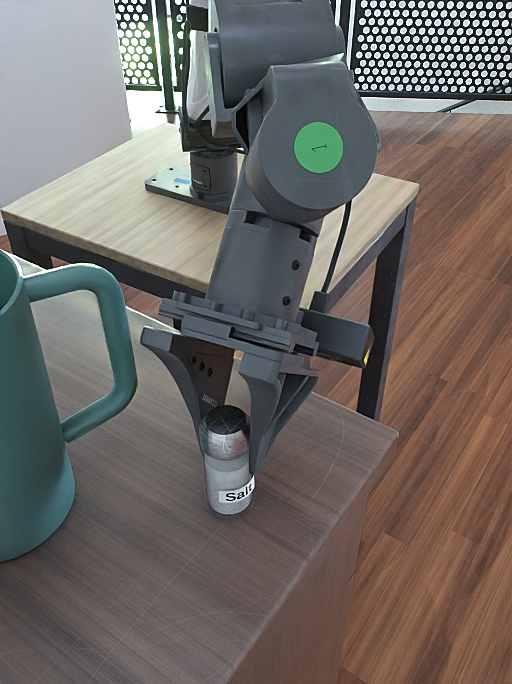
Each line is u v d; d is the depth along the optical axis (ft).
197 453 1.604
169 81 11.158
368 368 3.633
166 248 2.560
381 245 2.803
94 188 2.964
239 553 1.390
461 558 4.662
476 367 6.232
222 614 1.286
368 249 2.663
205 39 1.245
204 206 2.812
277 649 1.573
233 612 1.289
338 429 1.663
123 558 1.383
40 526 1.376
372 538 4.790
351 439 1.636
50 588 1.332
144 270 2.524
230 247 1.226
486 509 4.982
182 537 1.421
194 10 1.990
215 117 1.220
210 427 1.311
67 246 2.715
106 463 1.582
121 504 1.489
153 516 1.463
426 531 4.834
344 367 6.243
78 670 1.207
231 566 1.366
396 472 5.259
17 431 1.202
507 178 9.348
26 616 1.287
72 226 2.697
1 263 1.236
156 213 2.780
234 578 1.345
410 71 18.901
